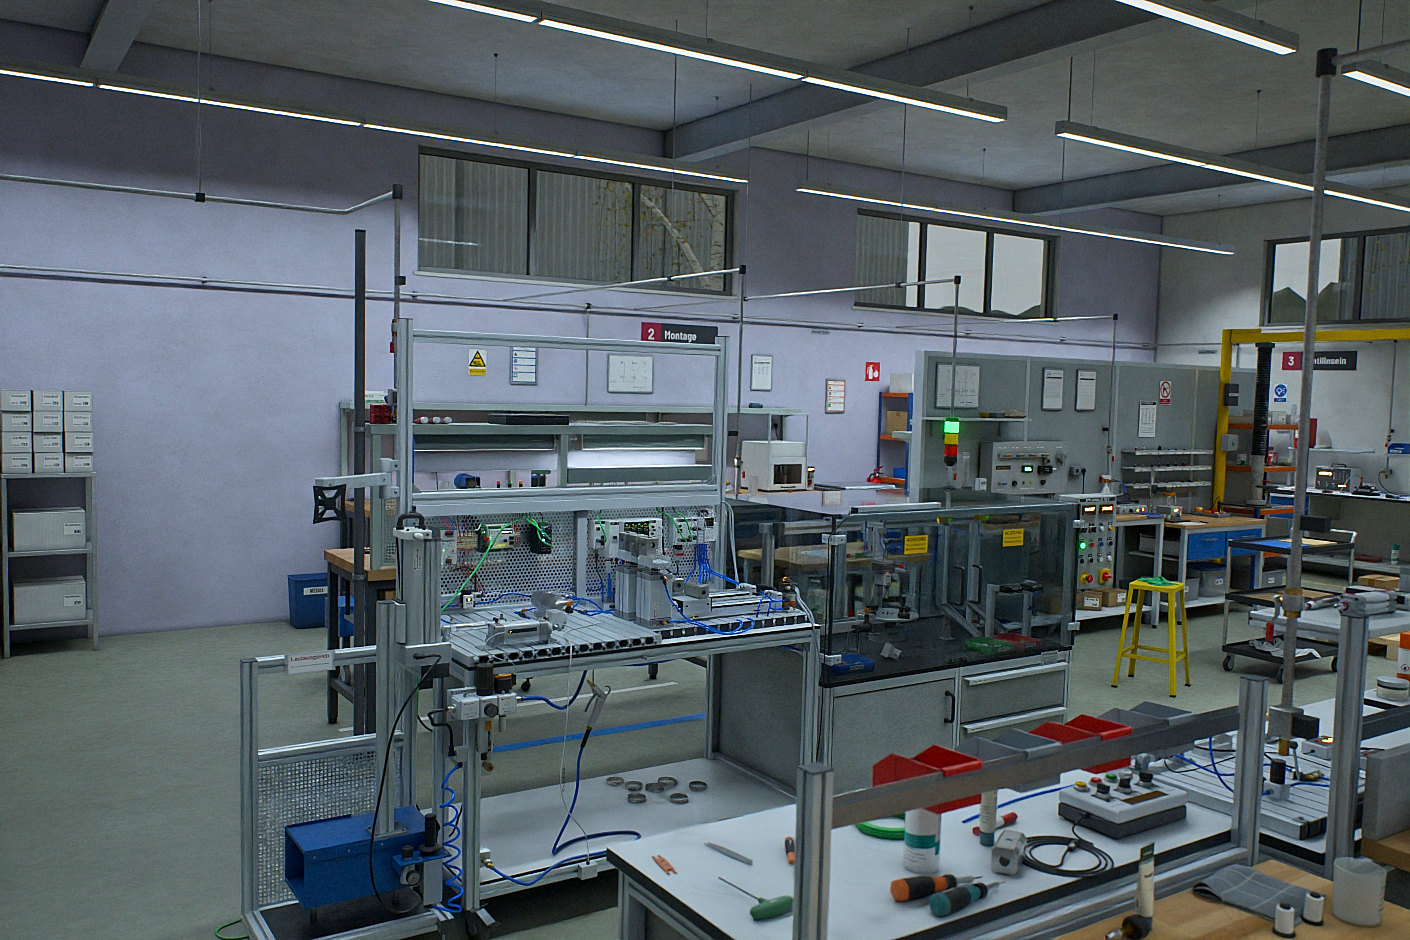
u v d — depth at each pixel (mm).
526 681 6700
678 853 2165
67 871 4100
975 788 1916
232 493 8202
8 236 7339
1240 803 2347
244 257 8129
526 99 8948
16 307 7392
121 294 7719
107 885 3996
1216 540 9327
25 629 7554
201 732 5748
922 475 8348
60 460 7248
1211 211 13254
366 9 6878
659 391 10095
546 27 7139
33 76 6290
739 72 8041
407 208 8745
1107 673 7466
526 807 4291
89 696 6341
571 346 4393
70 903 3853
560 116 9383
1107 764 2118
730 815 4262
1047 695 5364
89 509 7666
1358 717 2337
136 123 7693
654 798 4420
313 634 8031
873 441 11514
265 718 6013
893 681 4810
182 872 4117
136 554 7887
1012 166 11069
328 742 3660
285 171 8238
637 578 4091
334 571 5828
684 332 10188
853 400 11330
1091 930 2000
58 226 7488
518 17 5080
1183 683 7250
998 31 6780
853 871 2103
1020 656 5237
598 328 9718
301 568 8507
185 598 8081
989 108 6663
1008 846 2106
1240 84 8023
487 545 4187
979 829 2286
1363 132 9300
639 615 4084
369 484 3948
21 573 7517
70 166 7500
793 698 4464
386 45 7604
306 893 3360
